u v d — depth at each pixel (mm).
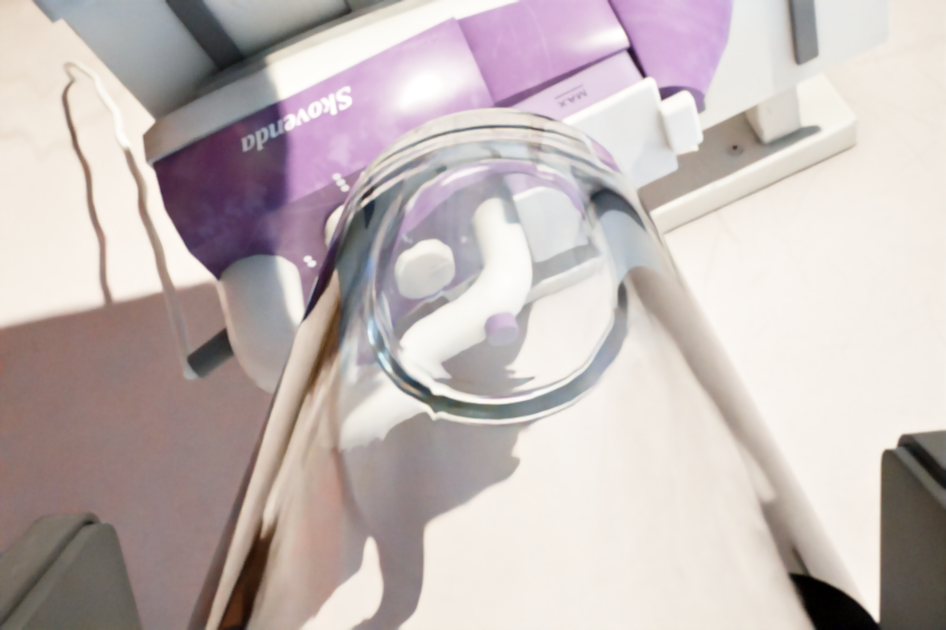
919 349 479
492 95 362
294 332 371
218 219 377
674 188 558
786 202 551
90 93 895
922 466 90
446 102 361
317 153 368
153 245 490
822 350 498
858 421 473
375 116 364
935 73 557
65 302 754
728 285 538
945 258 498
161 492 620
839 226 531
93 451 661
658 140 367
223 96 387
